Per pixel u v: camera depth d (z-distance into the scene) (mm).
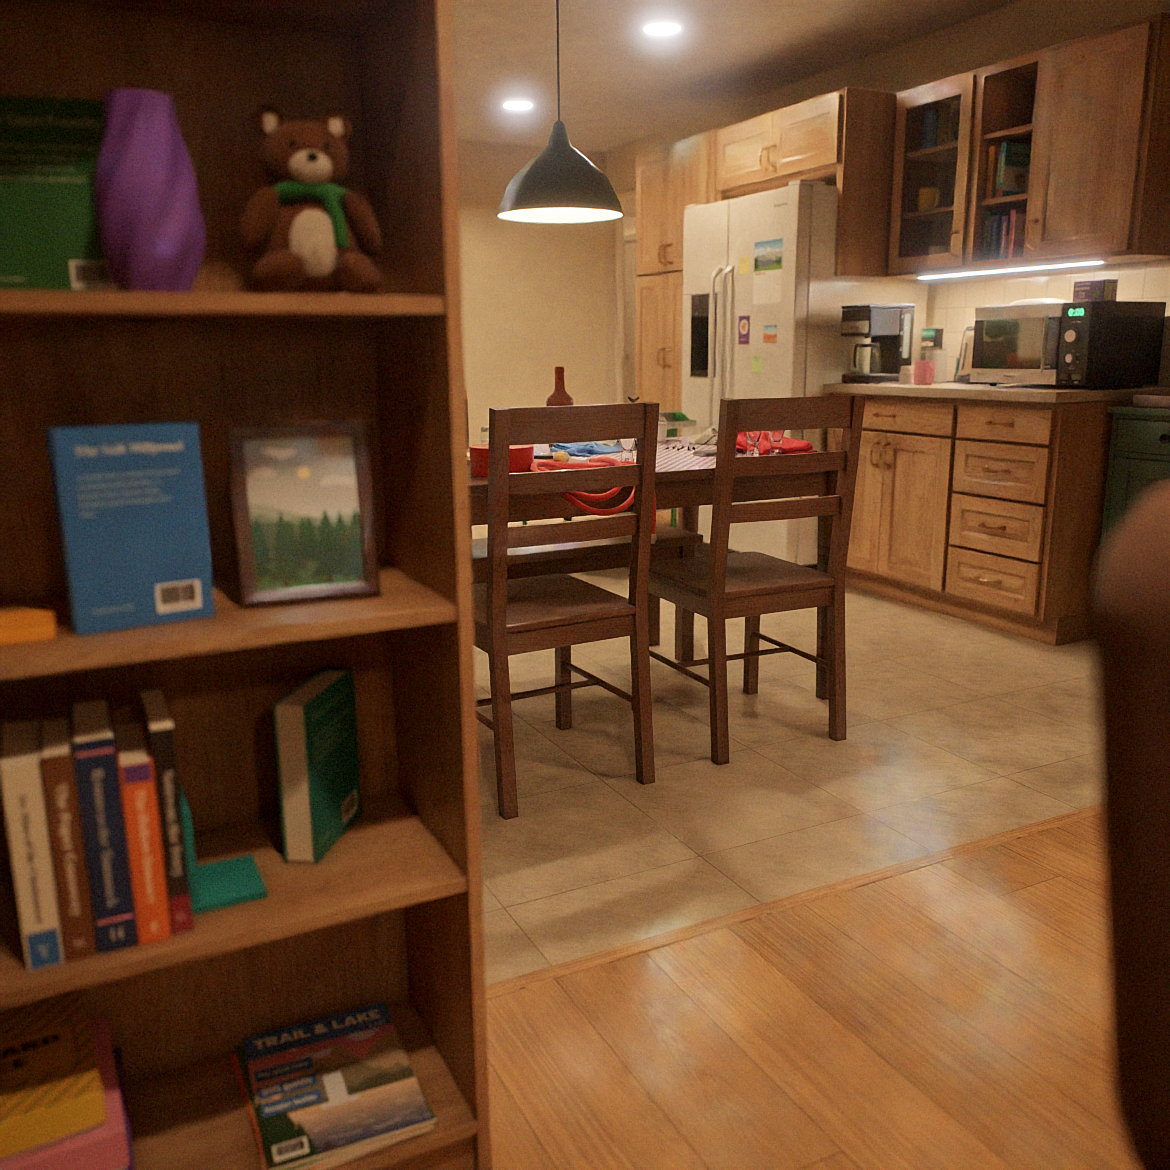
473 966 1306
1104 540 3679
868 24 4523
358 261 1127
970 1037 1645
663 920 1990
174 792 1131
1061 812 2434
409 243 1221
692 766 2722
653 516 2704
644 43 4773
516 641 2401
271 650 1410
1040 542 3672
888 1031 1661
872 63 4998
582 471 2351
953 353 4732
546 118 6301
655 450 2438
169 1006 1441
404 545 1372
